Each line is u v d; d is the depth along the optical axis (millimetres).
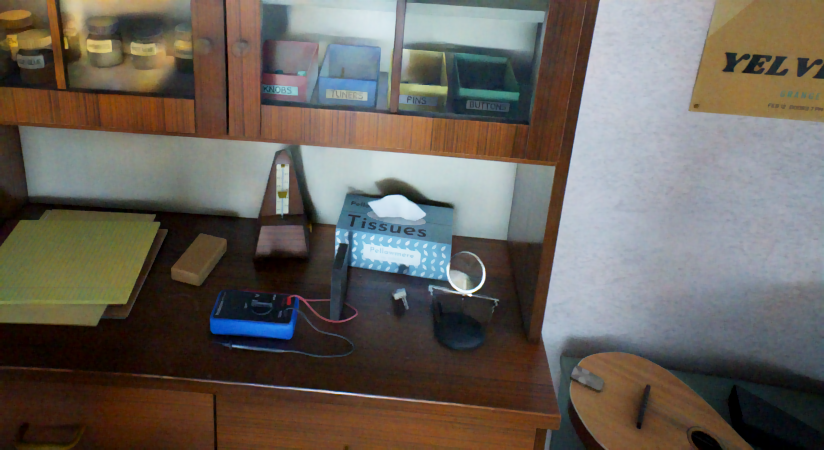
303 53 1274
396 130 1046
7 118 1085
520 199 1332
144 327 1192
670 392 1416
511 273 1359
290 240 1347
